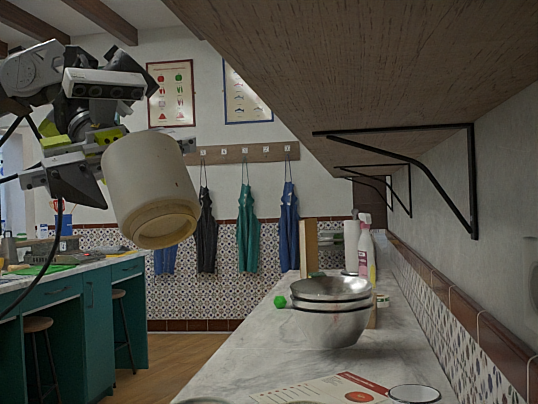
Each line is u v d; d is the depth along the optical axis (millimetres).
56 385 2890
